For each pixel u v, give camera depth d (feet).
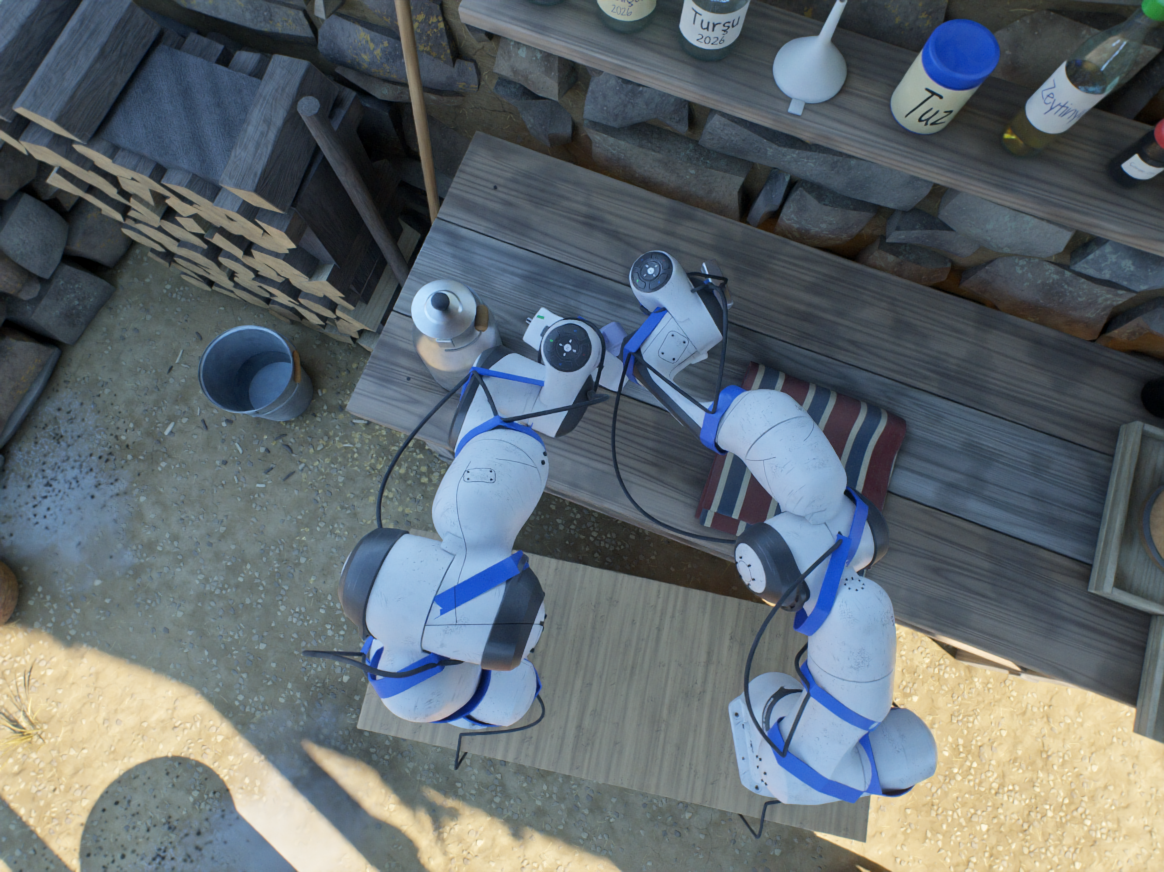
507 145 4.617
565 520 6.745
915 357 4.360
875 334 4.387
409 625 2.158
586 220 4.511
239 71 4.618
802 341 4.364
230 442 6.827
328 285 5.170
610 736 4.199
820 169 4.031
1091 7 2.849
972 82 2.646
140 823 6.065
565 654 4.297
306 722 6.277
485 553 2.262
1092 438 4.272
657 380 3.364
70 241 6.564
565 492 4.127
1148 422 4.305
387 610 2.160
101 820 6.064
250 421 6.879
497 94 4.736
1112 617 4.029
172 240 5.635
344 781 6.177
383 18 4.239
